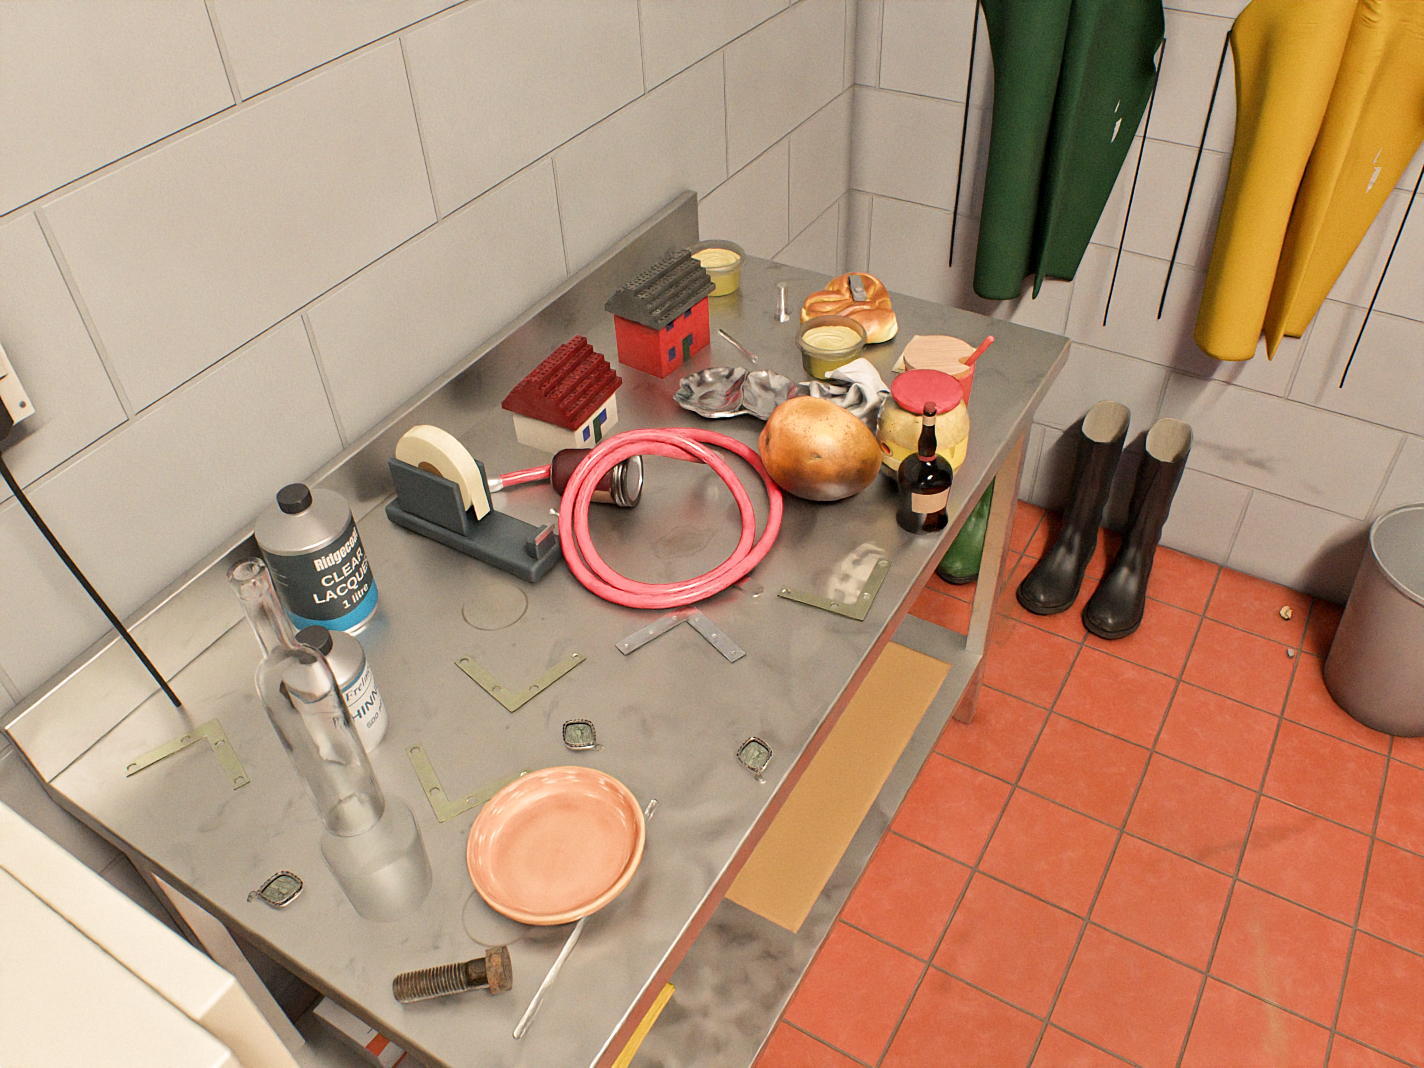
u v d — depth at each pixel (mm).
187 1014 491
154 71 953
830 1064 1675
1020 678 2221
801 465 1278
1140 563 2296
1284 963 1754
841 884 1682
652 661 1167
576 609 1227
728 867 987
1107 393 2325
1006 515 1780
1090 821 1970
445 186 1317
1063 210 2106
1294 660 2221
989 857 1927
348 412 1303
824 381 1530
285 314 1173
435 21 1214
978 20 1997
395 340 1331
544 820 1013
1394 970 1732
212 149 1030
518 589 1254
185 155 1008
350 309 1252
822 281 1731
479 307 1445
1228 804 1981
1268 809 1968
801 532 1305
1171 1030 1685
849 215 2396
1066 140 1927
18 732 1029
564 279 1586
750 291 1717
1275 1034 1670
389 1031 891
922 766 1843
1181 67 1863
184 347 1077
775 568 1262
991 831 1965
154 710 1143
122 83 931
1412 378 1966
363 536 1332
